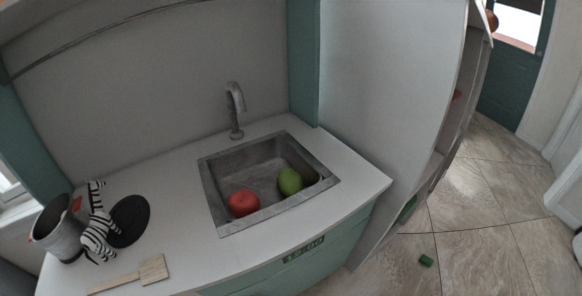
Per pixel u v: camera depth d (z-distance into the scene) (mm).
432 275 465
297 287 374
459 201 736
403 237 641
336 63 332
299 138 378
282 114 463
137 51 219
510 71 1145
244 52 345
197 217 220
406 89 229
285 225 220
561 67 533
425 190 507
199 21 263
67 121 164
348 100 340
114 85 215
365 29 248
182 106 323
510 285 275
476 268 415
